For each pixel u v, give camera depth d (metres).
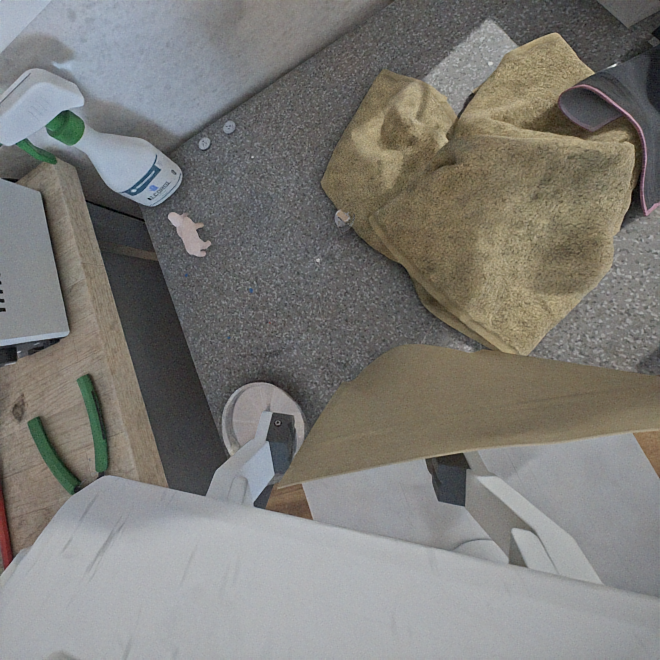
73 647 0.065
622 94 0.246
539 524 0.078
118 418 0.286
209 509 0.089
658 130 0.264
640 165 0.244
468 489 0.096
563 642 0.055
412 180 0.314
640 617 0.056
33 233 0.324
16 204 0.321
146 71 0.340
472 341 0.294
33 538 0.301
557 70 0.281
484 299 0.275
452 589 0.064
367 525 0.424
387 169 0.323
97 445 0.277
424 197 0.269
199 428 0.499
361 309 0.333
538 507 0.365
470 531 0.384
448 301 0.285
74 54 0.294
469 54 0.331
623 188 0.221
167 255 0.433
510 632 0.057
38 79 0.242
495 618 0.059
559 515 0.358
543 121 0.283
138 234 0.529
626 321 0.258
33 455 0.316
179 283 0.420
